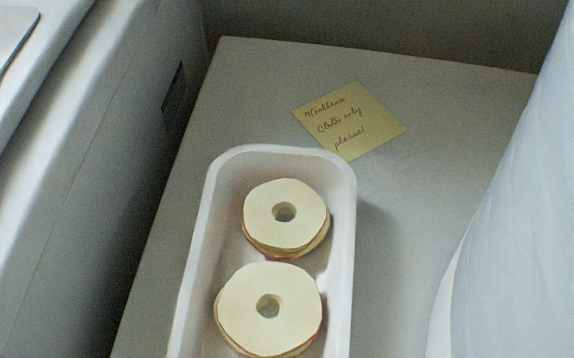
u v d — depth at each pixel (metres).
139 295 0.391
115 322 0.450
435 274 0.397
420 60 0.541
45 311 0.326
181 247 0.415
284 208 0.419
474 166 0.458
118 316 0.456
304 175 0.435
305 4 0.652
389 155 0.467
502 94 0.512
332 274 0.382
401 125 0.486
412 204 0.436
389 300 0.386
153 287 0.395
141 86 0.450
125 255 0.460
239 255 0.406
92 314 0.401
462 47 0.659
